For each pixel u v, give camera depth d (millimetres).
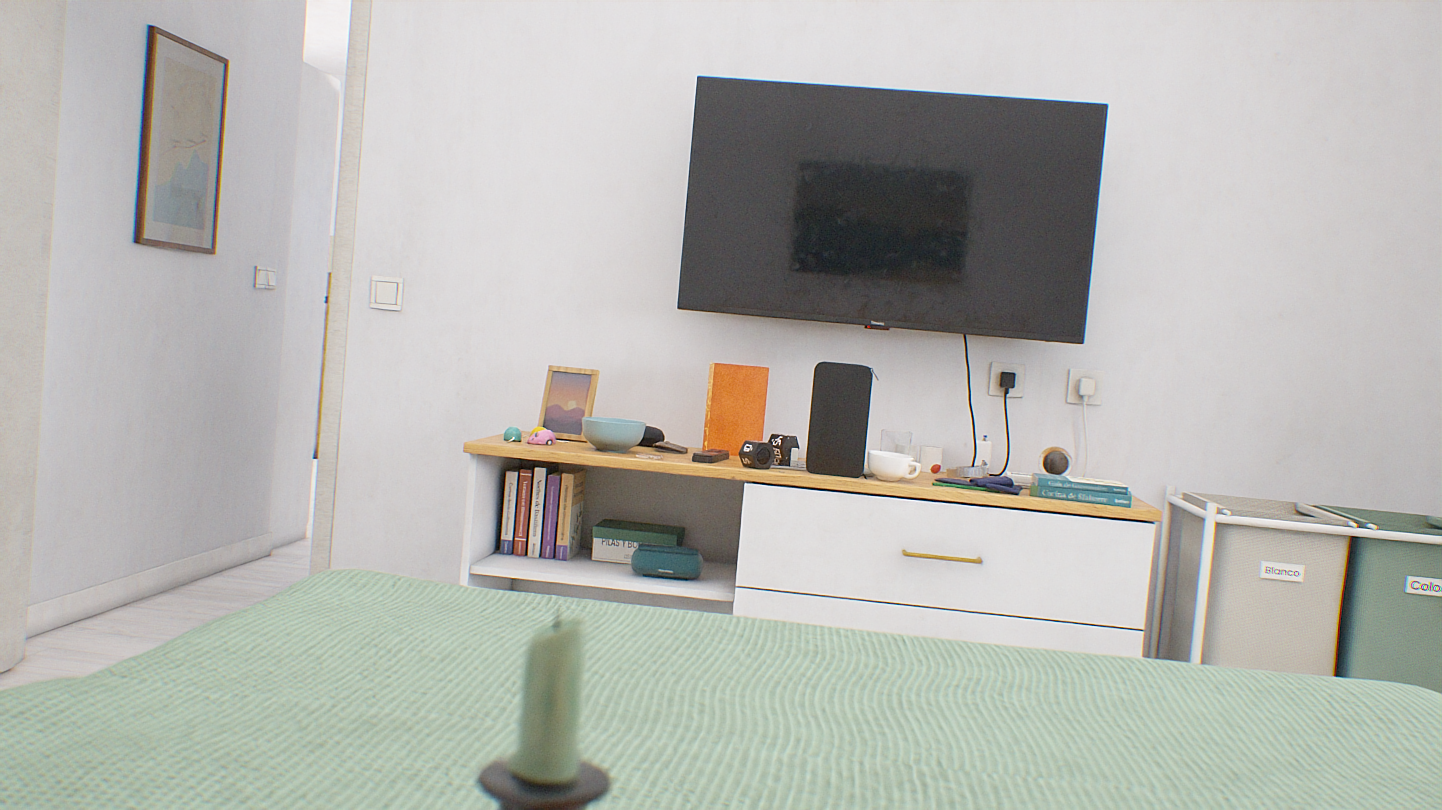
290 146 5312
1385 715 1509
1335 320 3152
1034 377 3231
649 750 1131
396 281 3382
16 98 3325
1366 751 1371
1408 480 3149
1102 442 3220
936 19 3222
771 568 2860
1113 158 3191
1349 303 3147
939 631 2828
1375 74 3120
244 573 5040
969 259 3083
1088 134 3044
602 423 2943
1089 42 3186
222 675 1276
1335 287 3149
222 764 998
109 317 4152
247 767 1001
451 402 3388
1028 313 3074
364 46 3364
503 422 3375
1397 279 3133
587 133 3323
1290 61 3139
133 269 4262
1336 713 1510
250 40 4898
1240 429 3185
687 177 3301
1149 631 3226
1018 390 3227
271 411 5364
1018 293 3075
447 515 3400
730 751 1149
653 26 3295
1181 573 3110
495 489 3115
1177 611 3105
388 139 3378
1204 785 1207
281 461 5584
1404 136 3119
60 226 3859
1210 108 3163
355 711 1168
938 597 2825
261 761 1017
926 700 1419
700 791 1044
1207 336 3184
